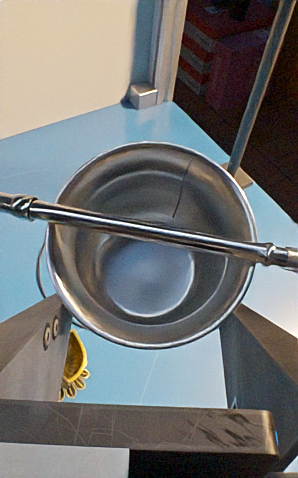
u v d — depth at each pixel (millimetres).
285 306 582
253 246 146
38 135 748
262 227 664
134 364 514
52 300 154
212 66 1997
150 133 778
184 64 2151
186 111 2077
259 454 66
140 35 736
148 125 792
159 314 228
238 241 147
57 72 699
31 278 573
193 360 524
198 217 217
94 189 167
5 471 62
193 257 234
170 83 806
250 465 70
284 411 91
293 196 1786
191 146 766
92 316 149
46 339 124
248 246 146
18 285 565
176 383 504
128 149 162
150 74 803
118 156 162
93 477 62
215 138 1971
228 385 149
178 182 179
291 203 1761
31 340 109
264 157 1921
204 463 70
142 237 147
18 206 148
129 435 67
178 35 731
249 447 66
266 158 1922
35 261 590
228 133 2002
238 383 134
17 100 696
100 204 201
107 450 65
